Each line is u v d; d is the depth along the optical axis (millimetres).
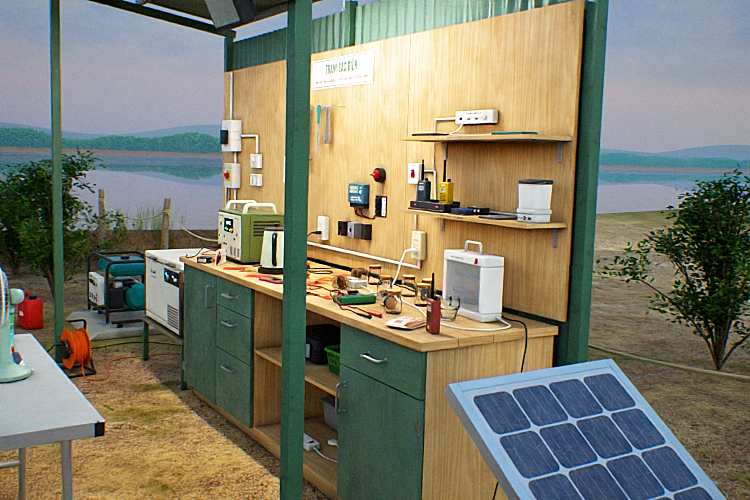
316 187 4530
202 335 4446
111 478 3507
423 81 3622
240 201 4664
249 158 5318
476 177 3328
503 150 3180
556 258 2953
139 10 5309
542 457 1835
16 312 7025
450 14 3547
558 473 1813
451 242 3487
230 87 5509
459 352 2738
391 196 3878
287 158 2238
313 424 3988
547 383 2046
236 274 4016
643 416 2074
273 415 3977
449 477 2776
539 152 3009
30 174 7562
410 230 3750
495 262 2976
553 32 2926
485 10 3347
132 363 5434
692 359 6012
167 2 5364
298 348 2285
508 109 3147
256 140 5170
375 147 3985
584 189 2858
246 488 3443
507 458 1795
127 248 10953
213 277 4270
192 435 4074
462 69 3381
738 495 3520
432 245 3607
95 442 3936
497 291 2995
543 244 3008
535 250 3045
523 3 3149
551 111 2949
